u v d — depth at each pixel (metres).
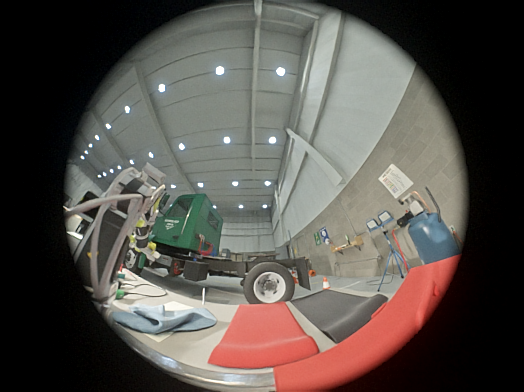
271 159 9.117
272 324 0.186
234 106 5.092
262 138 7.485
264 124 6.496
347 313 0.137
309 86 2.819
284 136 7.420
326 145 2.925
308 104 3.392
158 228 1.785
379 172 1.191
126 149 4.141
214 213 3.409
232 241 13.587
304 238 4.643
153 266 1.211
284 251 7.386
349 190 2.071
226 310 0.280
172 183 10.023
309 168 4.411
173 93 2.996
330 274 2.376
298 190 5.852
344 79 1.174
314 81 2.378
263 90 4.339
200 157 8.076
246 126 6.498
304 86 3.050
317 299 0.316
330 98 2.018
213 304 0.317
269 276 1.639
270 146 8.164
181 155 7.367
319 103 2.641
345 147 2.130
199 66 2.205
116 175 5.391
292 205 6.810
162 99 2.938
